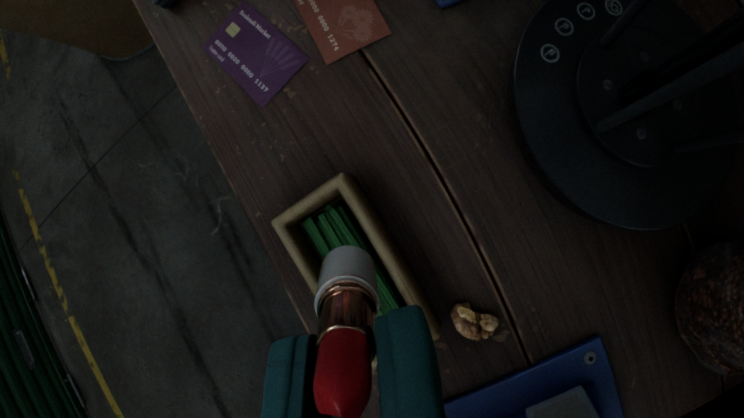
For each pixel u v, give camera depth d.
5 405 1.632
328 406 0.073
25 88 1.768
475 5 0.231
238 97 0.318
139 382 1.724
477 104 0.247
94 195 1.649
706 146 0.129
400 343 0.084
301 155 0.305
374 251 0.287
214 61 0.320
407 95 0.265
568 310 0.244
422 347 0.081
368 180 0.288
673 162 0.164
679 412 0.212
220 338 1.497
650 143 0.168
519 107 0.207
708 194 0.163
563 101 0.194
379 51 0.266
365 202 0.271
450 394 0.289
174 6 0.326
